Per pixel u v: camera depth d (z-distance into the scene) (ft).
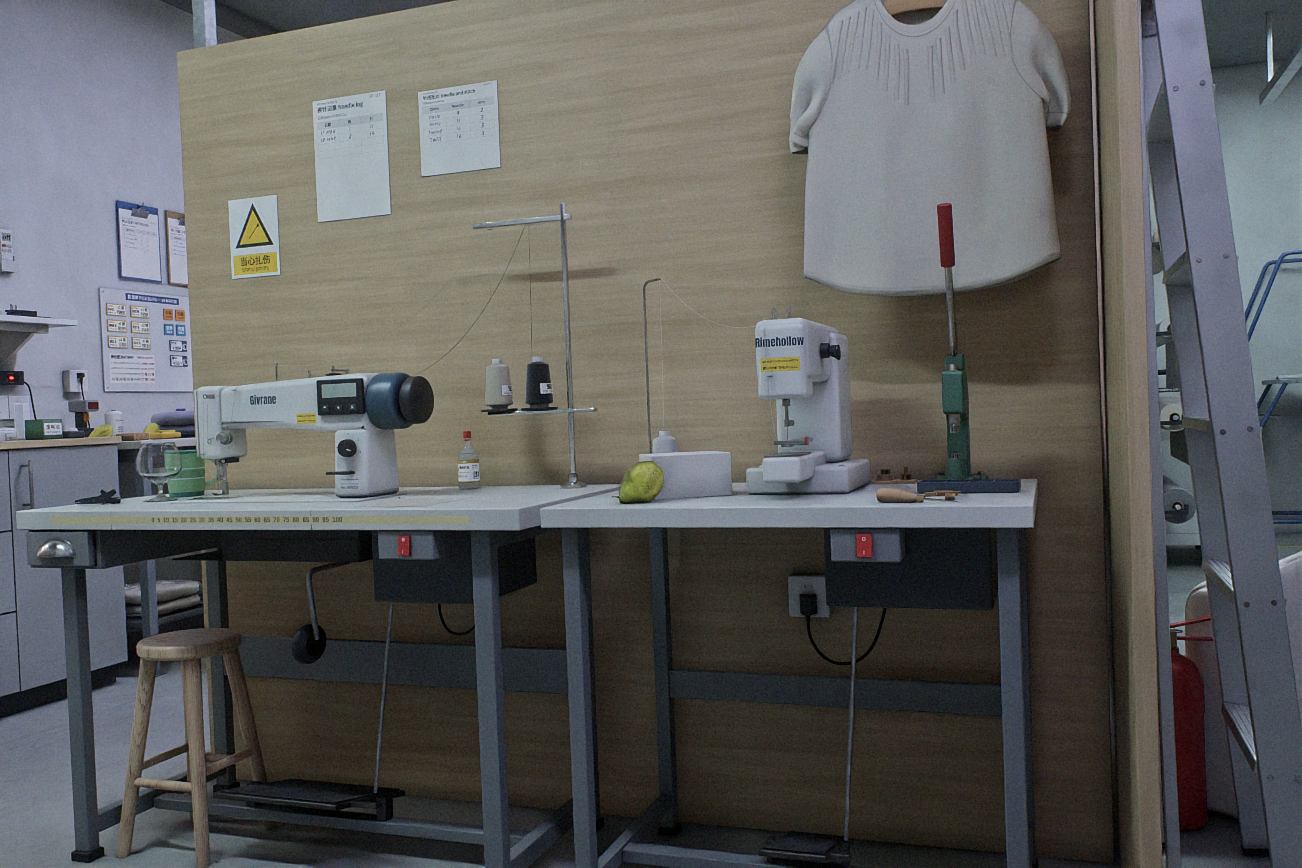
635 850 6.942
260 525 7.064
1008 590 5.625
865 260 7.114
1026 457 7.209
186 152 9.442
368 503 7.234
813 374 6.421
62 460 12.456
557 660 8.069
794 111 7.240
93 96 14.720
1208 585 7.194
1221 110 22.577
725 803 7.996
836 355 6.874
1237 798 7.180
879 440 7.529
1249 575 5.938
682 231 7.956
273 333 9.201
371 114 8.799
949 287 6.652
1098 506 7.071
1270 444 22.485
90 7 14.715
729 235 7.838
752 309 7.800
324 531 7.515
